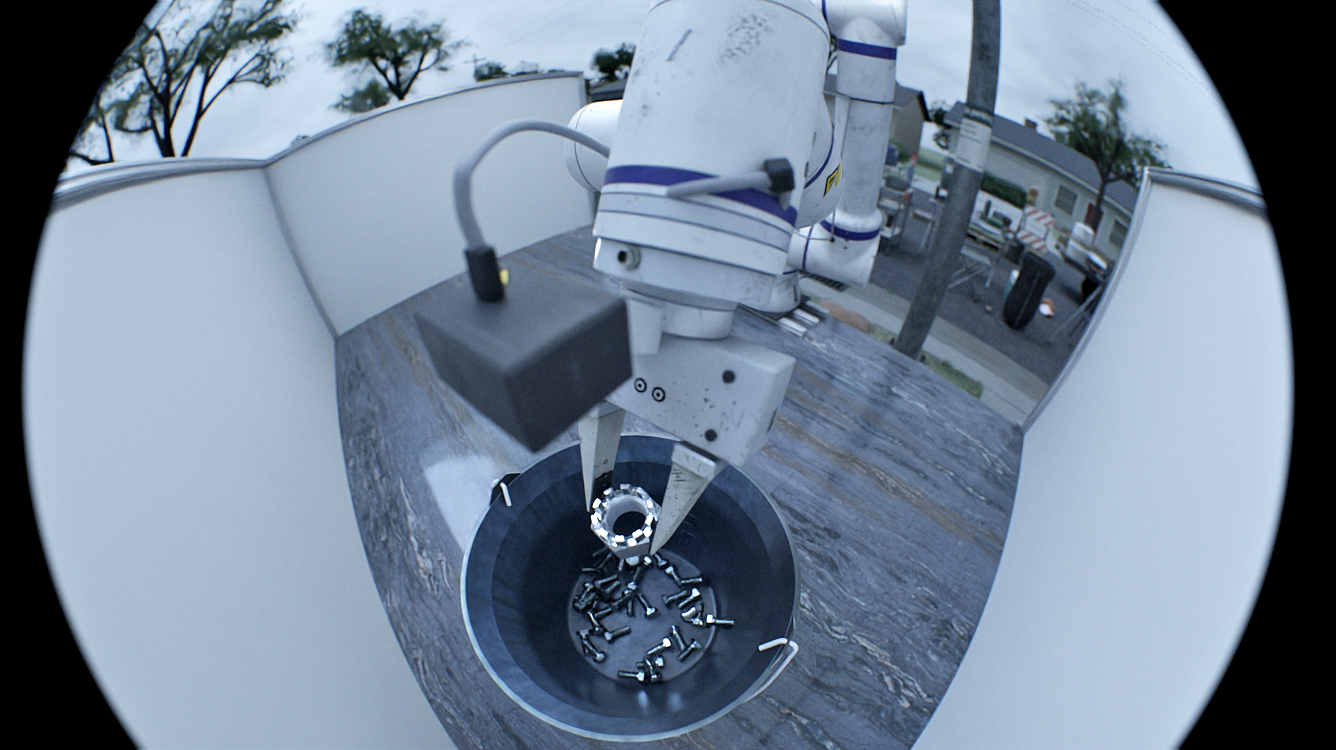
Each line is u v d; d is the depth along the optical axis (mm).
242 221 410
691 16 101
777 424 731
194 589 94
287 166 627
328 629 263
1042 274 1890
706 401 176
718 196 130
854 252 753
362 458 673
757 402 161
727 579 443
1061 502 341
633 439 424
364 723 191
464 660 402
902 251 3496
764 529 356
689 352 175
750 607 357
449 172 1088
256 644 133
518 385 85
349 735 156
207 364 238
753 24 97
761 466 659
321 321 957
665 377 186
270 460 341
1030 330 2403
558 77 1119
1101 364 351
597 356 106
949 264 1421
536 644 337
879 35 342
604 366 111
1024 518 446
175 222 155
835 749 293
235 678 81
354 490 609
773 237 145
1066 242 3278
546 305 105
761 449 688
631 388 200
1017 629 267
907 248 3591
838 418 735
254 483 275
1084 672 100
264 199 566
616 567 524
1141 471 162
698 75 111
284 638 178
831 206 266
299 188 705
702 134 120
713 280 146
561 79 1133
